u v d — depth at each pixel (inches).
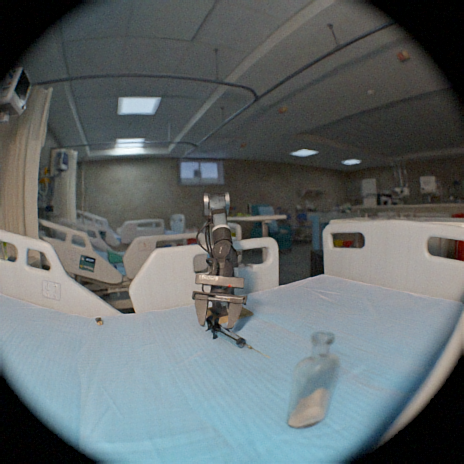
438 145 157.25
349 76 76.43
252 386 16.23
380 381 13.21
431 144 159.95
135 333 26.17
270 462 8.11
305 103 110.49
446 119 97.82
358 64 65.64
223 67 85.77
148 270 35.90
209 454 9.00
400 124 131.35
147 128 151.99
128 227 137.46
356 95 92.97
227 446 9.79
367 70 68.25
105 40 54.08
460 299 21.23
